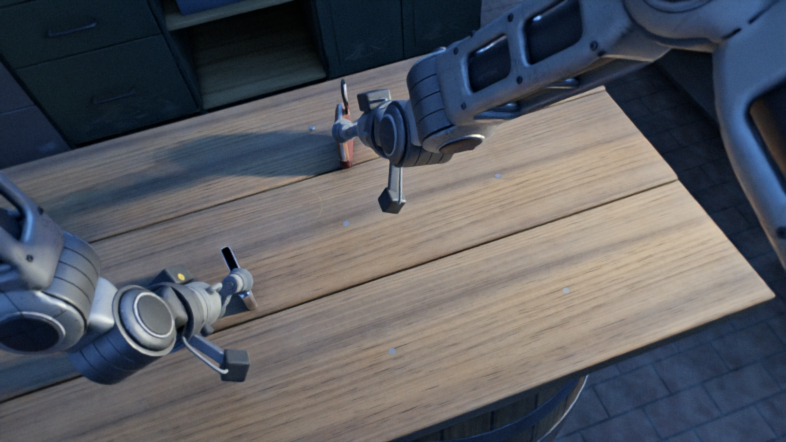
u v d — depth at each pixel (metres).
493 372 0.658
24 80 1.894
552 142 0.861
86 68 1.934
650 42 0.340
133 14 1.841
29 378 0.688
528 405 0.782
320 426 0.634
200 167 0.874
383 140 0.574
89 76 1.960
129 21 1.855
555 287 0.717
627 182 0.808
